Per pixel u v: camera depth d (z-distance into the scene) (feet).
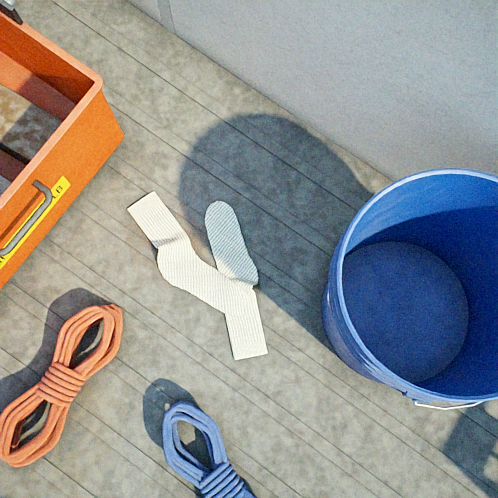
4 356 4.002
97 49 4.379
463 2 2.487
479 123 3.079
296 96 4.030
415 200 3.341
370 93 3.446
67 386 3.781
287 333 4.035
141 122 4.279
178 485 3.865
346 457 3.894
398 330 4.027
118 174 4.223
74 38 4.392
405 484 3.877
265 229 4.157
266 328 4.032
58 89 4.197
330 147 4.258
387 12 2.801
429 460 3.894
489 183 3.015
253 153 4.251
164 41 4.391
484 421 3.935
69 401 3.841
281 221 4.158
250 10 3.499
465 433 3.930
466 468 3.895
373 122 3.698
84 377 3.842
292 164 4.228
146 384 3.970
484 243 3.546
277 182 4.215
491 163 3.315
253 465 3.885
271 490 3.860
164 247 4.028
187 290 4.066
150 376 3.987
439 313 4.046
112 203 4.187
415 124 3.435
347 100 3.666
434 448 3.906
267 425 3.934
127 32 4.402
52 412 3.768
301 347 4.019
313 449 3.910
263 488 3.870
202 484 3.691
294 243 4.140
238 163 4.238
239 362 4.002
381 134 3.762
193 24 4.090
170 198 4.186
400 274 4.091
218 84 4.337
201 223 4.155
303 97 3.980
